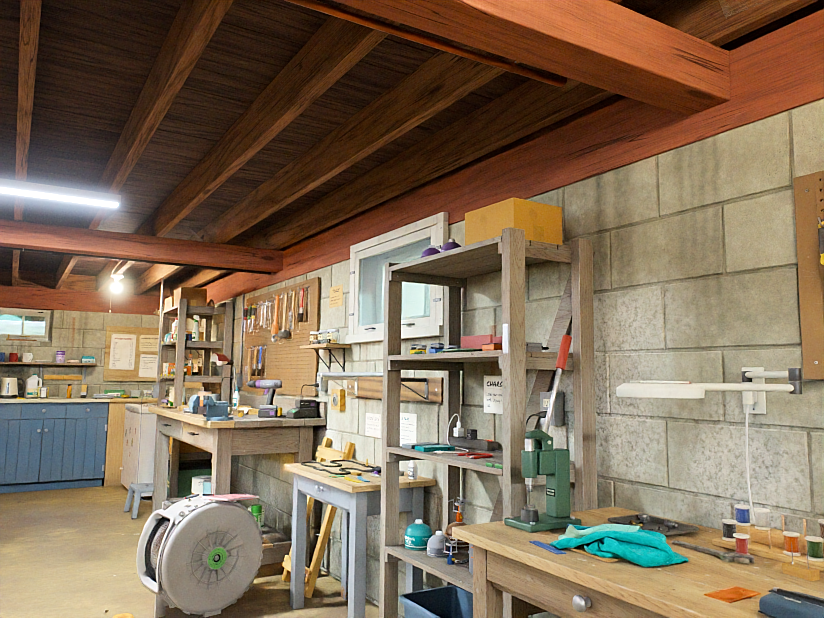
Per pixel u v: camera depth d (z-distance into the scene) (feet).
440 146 9.724
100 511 18.426
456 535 5.706
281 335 14.873
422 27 4.854
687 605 3.837
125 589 11.768
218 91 8.537
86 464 22.208
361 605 9.091
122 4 6.564
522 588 5.148
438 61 7.394
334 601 11.237
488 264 8.200
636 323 6.816
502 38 4.998
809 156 5.433
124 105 9.026
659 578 4.350
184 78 6.806
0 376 22.799
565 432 7.577
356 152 9.078
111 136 10.195
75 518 17.509
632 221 6.950
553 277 7.912
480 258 7.797
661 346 6.538
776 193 5.643
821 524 4.816
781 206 5.598
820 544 4.672
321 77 6.806
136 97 8.761
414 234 10.576
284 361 15.268
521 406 6.592
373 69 7.866
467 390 9.250
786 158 5.588
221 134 10.051
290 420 12.833
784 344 5.509
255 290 17.817
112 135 10.152
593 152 7.482
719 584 4.242
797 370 4.821
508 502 6.445
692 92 5.901
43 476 21.546
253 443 12.639
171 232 17.015
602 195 7.334
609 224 7.219
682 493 6.253
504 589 5.422
